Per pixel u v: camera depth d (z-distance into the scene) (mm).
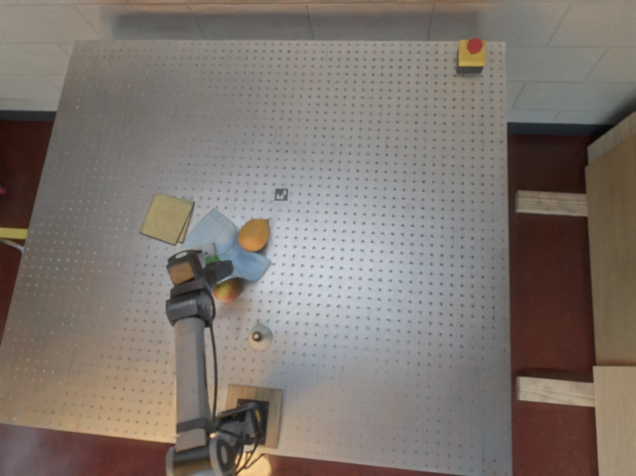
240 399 1152
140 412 1183
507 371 1118
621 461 1666
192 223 1297
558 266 2025
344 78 1361
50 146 1406
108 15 1656
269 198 1292
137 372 1209
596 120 2036
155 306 1248
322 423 1132
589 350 1929
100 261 1296
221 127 1362
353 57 1375
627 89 1809
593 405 1842
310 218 1265
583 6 1435
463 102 1304
